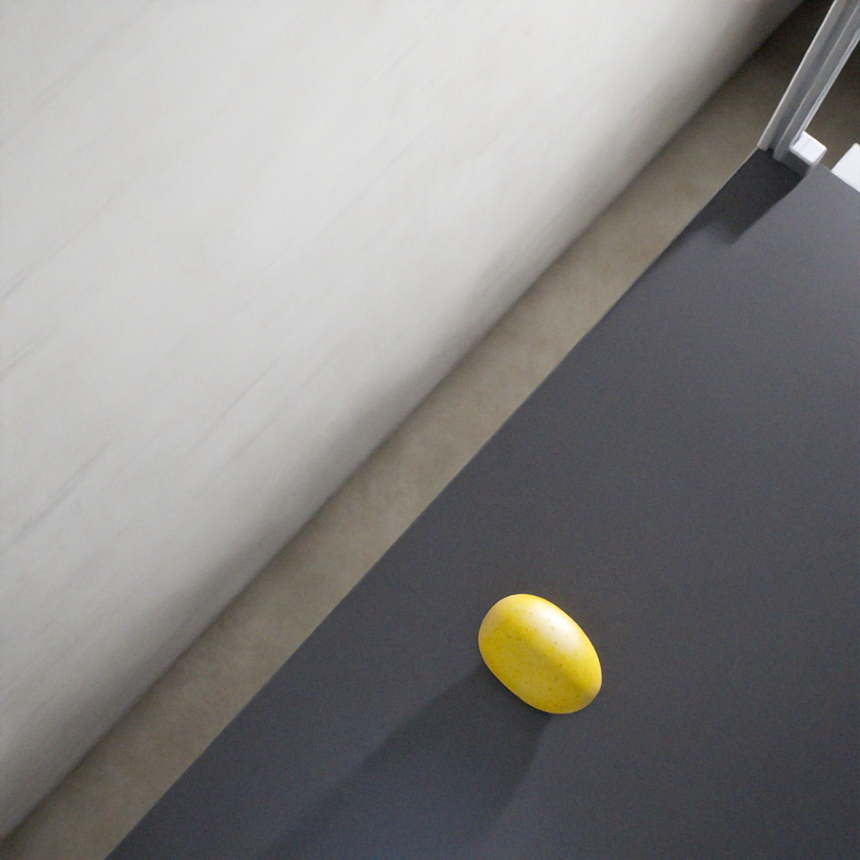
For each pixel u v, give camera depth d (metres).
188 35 0.589
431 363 1.506
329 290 1.012
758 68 1.796
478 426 1.606
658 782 0.610
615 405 0.680
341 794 0.609
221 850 0.601
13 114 0.524
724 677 0.627
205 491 1.120
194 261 0.767
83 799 1.448
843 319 0.697
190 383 0.905
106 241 0.662
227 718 1.479
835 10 0.600
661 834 0.601
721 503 0.660
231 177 0.729
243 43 0.635
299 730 0.620
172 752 1.465
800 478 0.664
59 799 1.448
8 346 0.655
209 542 1.252
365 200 0.935
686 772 0.611
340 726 0.621
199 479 1.081
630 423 0.676
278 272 0.894
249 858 0.599
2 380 0.676
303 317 1.006
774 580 0.645
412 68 0.833
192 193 0.703
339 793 0.609
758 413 0.677
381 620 0.639
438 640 0.635
